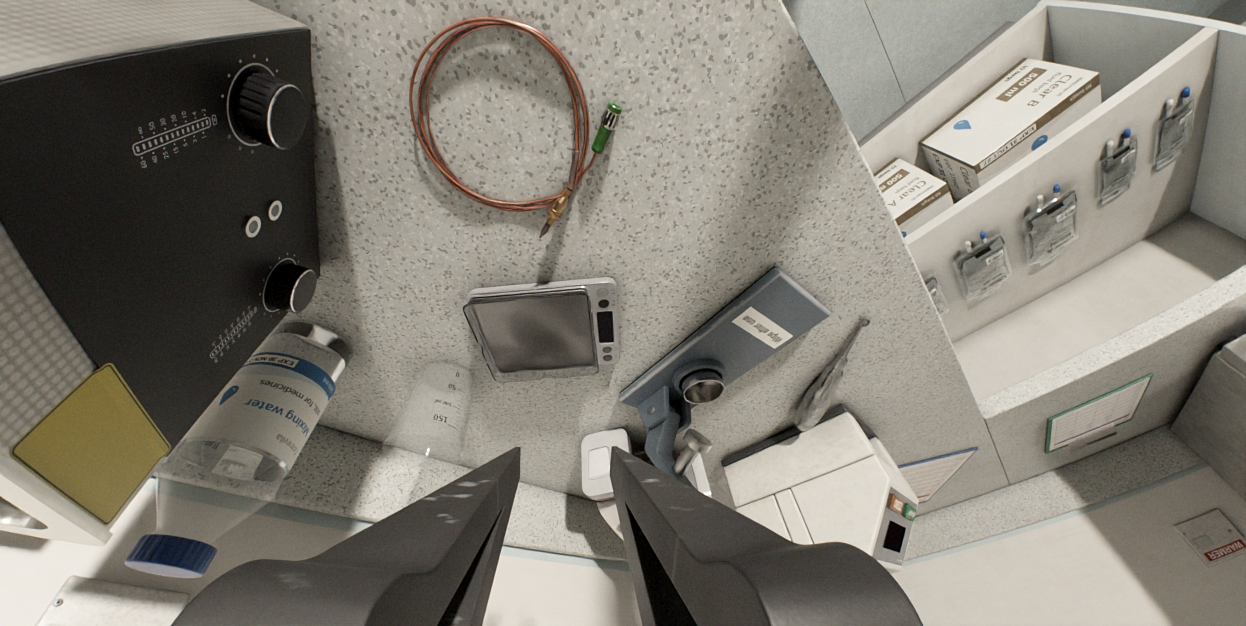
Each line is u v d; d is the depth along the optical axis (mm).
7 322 79
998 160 815
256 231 169
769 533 60
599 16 174
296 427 254
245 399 237
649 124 211
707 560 51
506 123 206
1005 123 802
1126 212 740
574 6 171
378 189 227
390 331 315
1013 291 901
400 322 309
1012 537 782
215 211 142
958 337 1023
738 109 208
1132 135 612
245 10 142
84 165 88
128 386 122
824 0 838
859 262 295
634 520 87
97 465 117
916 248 781
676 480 83
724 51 187
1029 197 702
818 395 401
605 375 380
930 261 810
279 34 144
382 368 349
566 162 224
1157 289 747
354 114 196
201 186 131
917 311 343
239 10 140
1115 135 612
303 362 275
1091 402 523
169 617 262
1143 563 610
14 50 70
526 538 507
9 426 85
